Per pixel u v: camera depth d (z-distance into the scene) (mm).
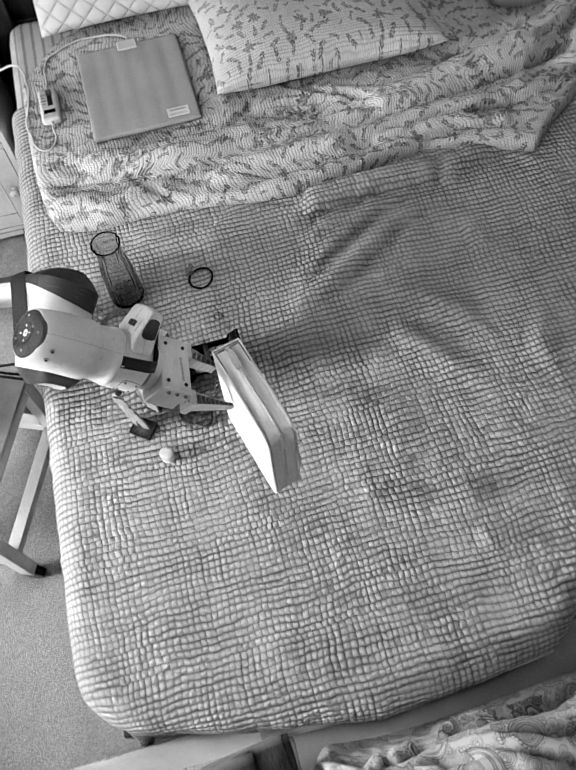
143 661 1381
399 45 2017
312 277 1777
